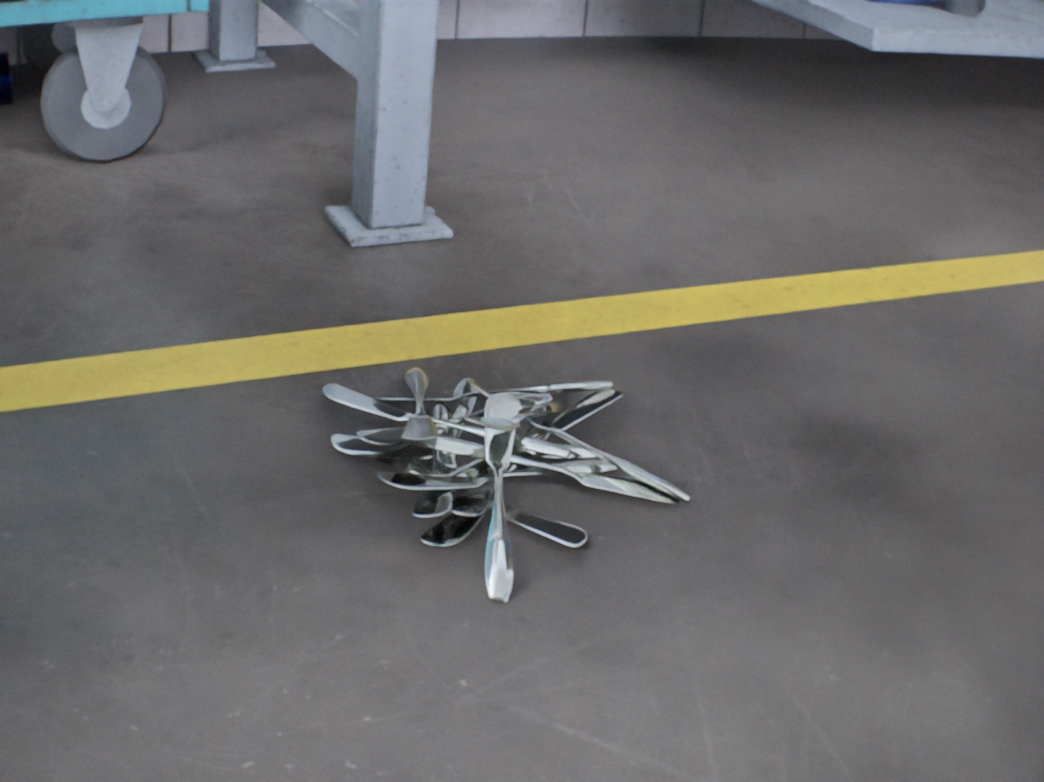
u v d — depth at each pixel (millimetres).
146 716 553
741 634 649
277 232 1075
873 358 957
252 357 870
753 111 1561
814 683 616
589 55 1741
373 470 759
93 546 663
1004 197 1363
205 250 1029
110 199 1116
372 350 895
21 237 1025
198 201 1127
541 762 555
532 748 562
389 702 581
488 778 543
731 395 884
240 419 797
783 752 570
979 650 646
